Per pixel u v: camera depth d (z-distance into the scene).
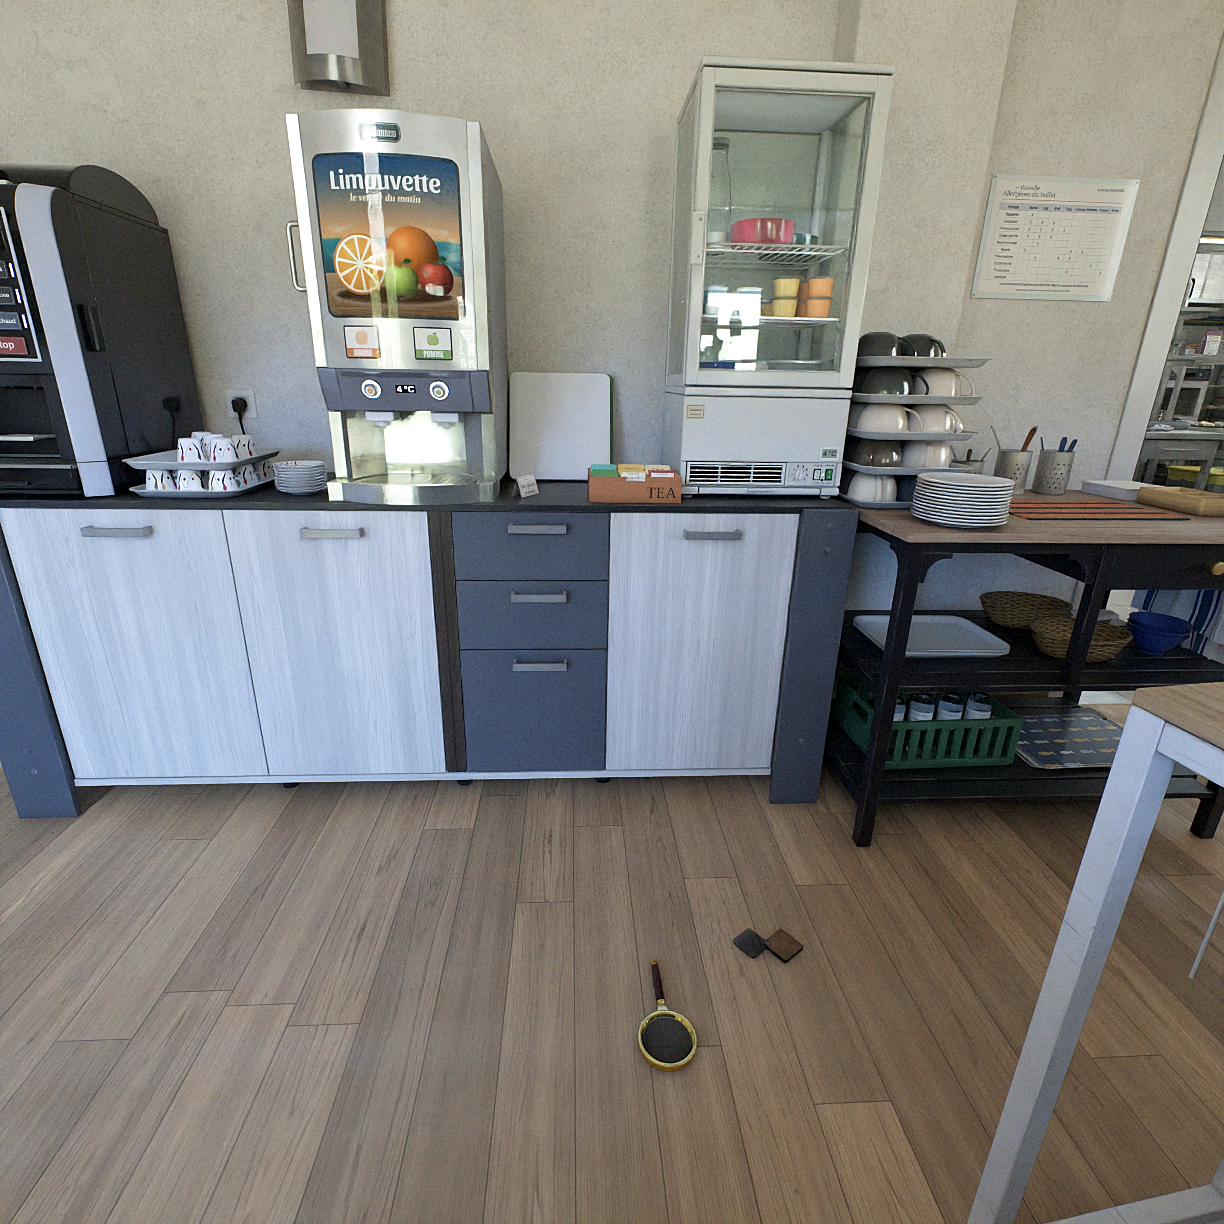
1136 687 1.615
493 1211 0.958
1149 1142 1.063
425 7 1.705
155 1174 0.995
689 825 1.800
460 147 1.365
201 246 1.855
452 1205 0.964
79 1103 1.089
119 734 1.736
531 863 1.647
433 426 1.722
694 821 1.817
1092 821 1.850
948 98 1.696
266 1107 1.088
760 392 1.635
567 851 1.692
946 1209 0.971
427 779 1.830
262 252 1.868
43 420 1.590
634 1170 1.012
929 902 1.548
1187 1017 1.276
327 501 1.578
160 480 1.586
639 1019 1.251
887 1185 0.999
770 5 1.744
